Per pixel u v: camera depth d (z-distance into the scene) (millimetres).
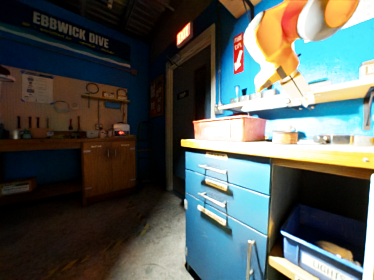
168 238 1159
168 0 2136
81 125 2044
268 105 744
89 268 869
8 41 1557
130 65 2518
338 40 687
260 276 475
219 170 578
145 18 2492
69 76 1950
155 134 2553
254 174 496
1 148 1217
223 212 619
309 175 790
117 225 1315
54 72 1841
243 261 530
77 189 1803
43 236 1132
